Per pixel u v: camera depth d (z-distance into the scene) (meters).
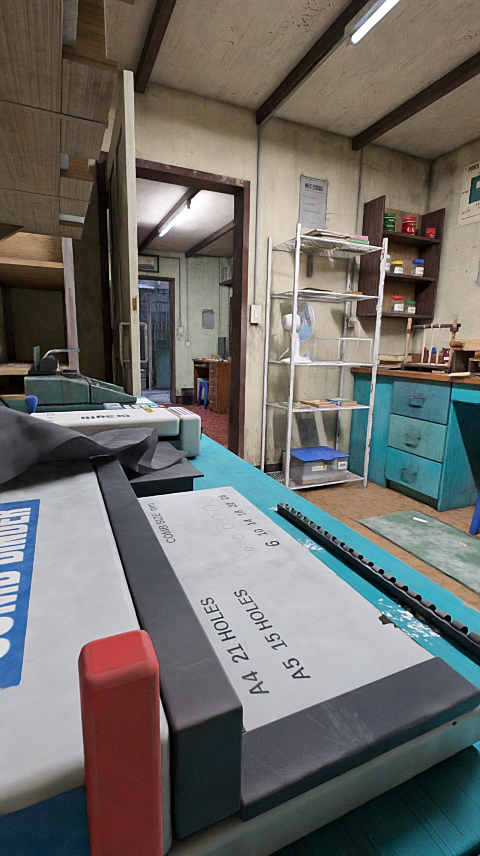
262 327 2.843
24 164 0.539
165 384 8.917
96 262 2.345
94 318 2.395
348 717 0.192
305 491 2.886
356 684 0.224
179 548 0.367
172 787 0.143
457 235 3.004
